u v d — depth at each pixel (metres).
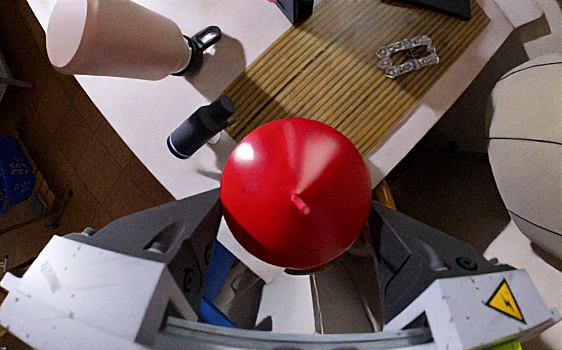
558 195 0.159
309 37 0.261
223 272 0.549
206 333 0.052
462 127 0.640
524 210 0.228
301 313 0.412
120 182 1.185
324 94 0.272
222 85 0.273
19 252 1.289
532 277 0.300
